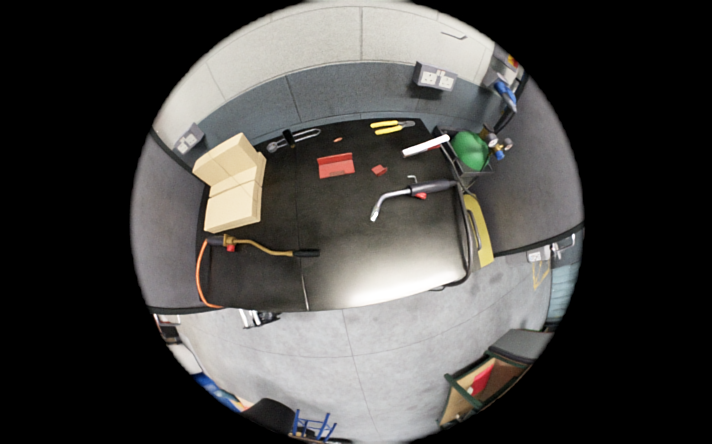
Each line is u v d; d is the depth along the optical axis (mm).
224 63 121
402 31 161
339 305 338
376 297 343
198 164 286
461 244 374
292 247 379
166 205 236
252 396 634
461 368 832
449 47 178
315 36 170
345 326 1067
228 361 822
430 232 386
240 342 952
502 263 1157
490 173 505
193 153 368
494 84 232
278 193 424
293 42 171
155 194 168
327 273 361
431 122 559
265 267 363
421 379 850
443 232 385
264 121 422
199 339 838
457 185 400
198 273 316
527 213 386
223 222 349
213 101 230
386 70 320
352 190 422
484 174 512
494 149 369
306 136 489
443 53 214
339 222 396
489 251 588
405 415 624
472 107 434
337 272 361
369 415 671
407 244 378
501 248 579
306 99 393
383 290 347
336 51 238
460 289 1120
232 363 823
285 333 1032
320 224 396
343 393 824
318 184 429
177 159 265
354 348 1004
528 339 436
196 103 182
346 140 477
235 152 313
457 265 358
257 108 357
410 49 229
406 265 363
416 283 350
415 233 386
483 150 441
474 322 1004
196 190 417
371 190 421
